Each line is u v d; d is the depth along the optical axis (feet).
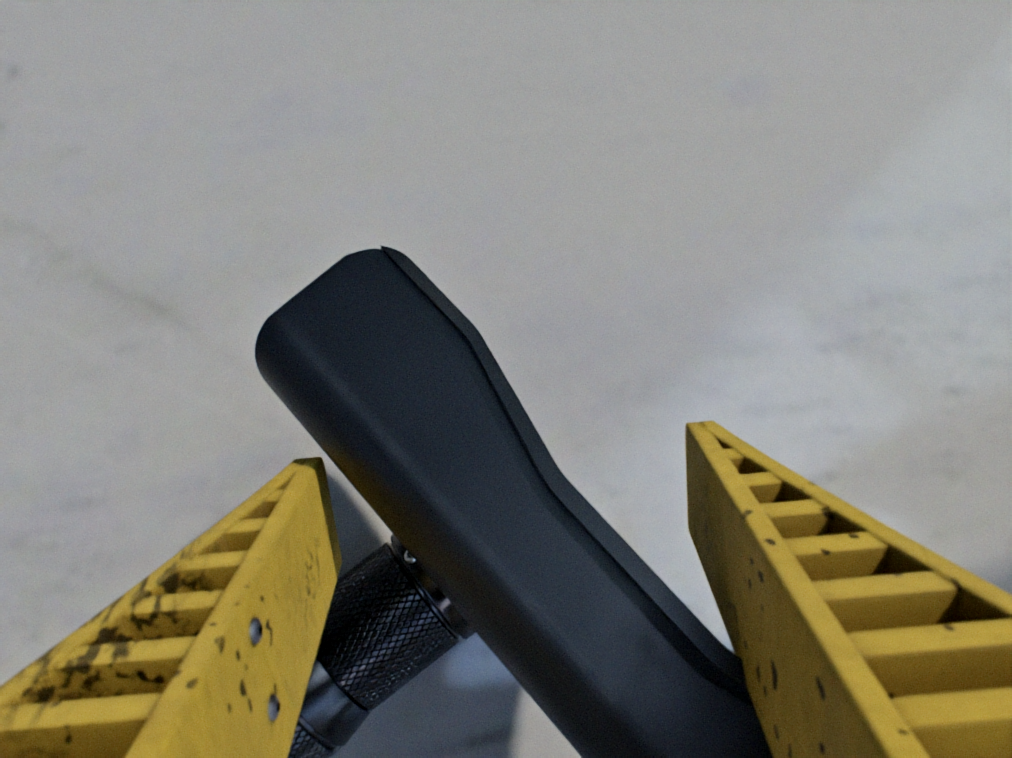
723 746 0.300
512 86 0.624
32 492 0.560
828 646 0.218
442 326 0.359
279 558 0.308
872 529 0.273
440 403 0.345
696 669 0.311
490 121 0.617
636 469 0.554
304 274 0.592
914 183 0.598
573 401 0.566
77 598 0.542
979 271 0.581
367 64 0.631
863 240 0.589
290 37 0.638
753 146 0.608
